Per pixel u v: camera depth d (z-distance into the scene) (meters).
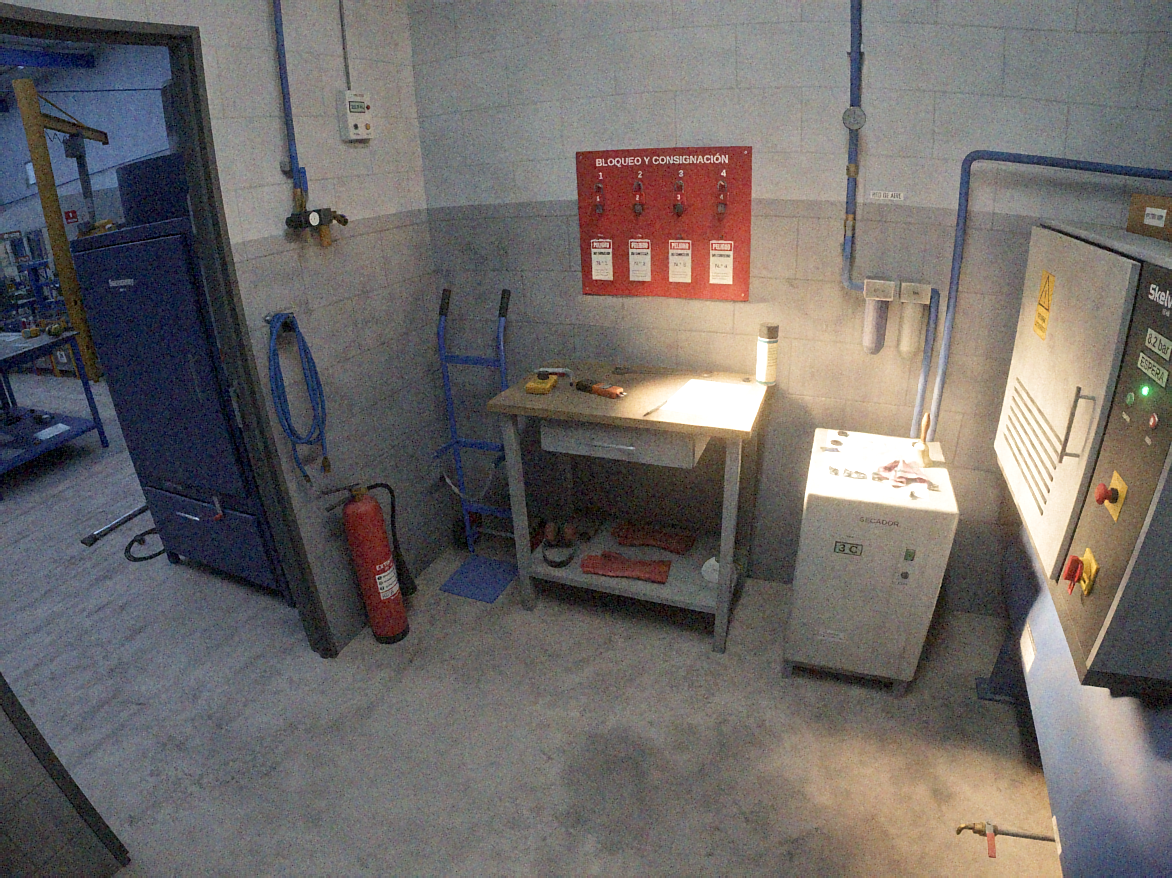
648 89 1.879
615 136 1.984
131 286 1.999
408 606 2.442
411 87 2.145
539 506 2.765
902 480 1.673
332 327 1.994
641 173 1.995
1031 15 1.364
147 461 2.421
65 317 6.675
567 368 2.308
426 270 2.420
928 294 1.734
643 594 2.145
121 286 2.024
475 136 2.162
